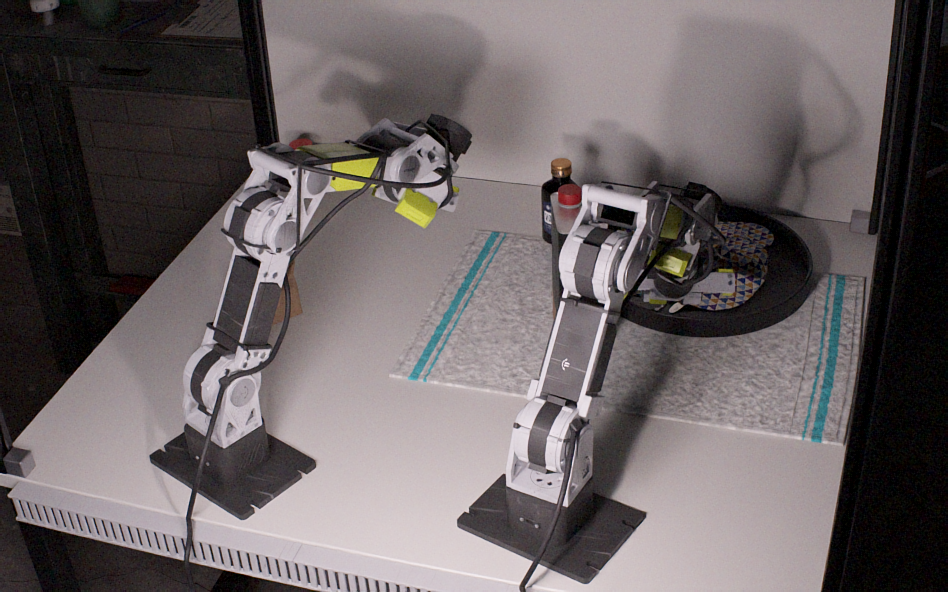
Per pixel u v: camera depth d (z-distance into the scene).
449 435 1.687
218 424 1.565
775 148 2.042
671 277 1.701
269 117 2.267
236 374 1.549
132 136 3.092
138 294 3.133
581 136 2.137
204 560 1.575
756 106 2.013
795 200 2.082
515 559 1.498
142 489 1.623
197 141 3.044
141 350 1.872
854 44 1.907
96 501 1.611
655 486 1.588
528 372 1.783
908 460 2.846
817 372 1.751
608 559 1.486
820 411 1.682
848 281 1.928
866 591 2.532
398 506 1.581
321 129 2.282
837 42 1.914
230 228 1.523
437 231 2.106
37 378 3.249
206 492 1.601
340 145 1.624
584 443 1.457
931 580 2.542
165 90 2.686
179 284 2.013
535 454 1.452
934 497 2.742
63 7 2.780
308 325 1.906
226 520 1.571
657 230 1.487
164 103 3.010
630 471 1.614
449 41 2.112
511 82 2.120
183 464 1.646
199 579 2.651
